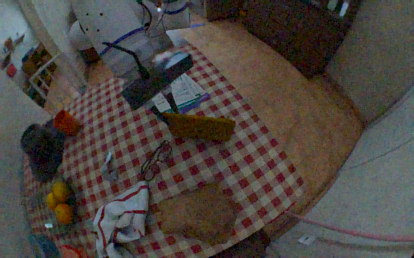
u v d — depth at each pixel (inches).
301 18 44.74
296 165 42.86
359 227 11.10
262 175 14.55
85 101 20.56
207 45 74.50
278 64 66.55
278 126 50.08
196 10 93.73
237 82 60.42
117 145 16.65
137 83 7.58
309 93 57.42
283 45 63.49
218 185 14.31
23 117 17.97
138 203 12.49
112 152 16.20
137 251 10.65
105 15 5.92
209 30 83.54
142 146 16.56
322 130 48.36
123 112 18.99
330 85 60.36
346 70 48.12
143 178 13.53
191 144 16.56
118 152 16.20
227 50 71.82
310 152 44.56
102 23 6.11
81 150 16.28
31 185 12.52
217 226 9.69
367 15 21.94
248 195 13.64
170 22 30.78
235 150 16.05
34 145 11.88
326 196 32.08
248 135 16.84
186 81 20.96
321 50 45.13
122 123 18.15
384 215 7.26
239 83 60.13
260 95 56.91
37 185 12.81
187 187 14.30
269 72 63.48
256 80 60.92
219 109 18.65
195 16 96.87
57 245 8.58
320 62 49.46
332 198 28.28
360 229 10.47
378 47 25.18
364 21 25.27
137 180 14.63
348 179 28.87
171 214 11.48
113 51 7.43
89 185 14.02
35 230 8.36
